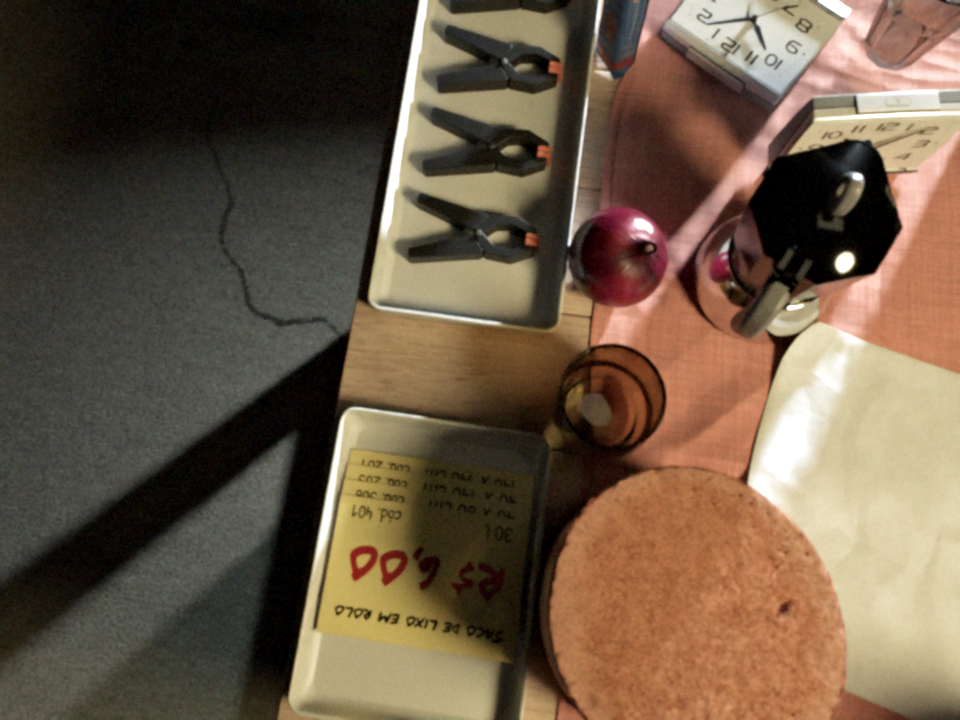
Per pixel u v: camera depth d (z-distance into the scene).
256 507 1.411
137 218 1.548
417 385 0.704
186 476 1.426
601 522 0.546
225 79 1.618
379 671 0.644
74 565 1.393
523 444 0.682
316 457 1.430
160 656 1.355
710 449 0.679
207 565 1.389
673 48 0.778
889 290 0.716
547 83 0.755
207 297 1.507
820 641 0.526
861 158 0.585
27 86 1.620
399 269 0.727
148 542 1.400
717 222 0.734
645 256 0.646
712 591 0.535
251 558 1.390
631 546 0.542
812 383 0.694
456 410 0.698
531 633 0.630
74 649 1.360
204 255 1.527
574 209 0.742
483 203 0.741
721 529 0.544
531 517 0.669
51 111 1.606
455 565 0.653
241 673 1.346
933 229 0.729
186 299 1.507
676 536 0.543
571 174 0.735
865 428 0.684
